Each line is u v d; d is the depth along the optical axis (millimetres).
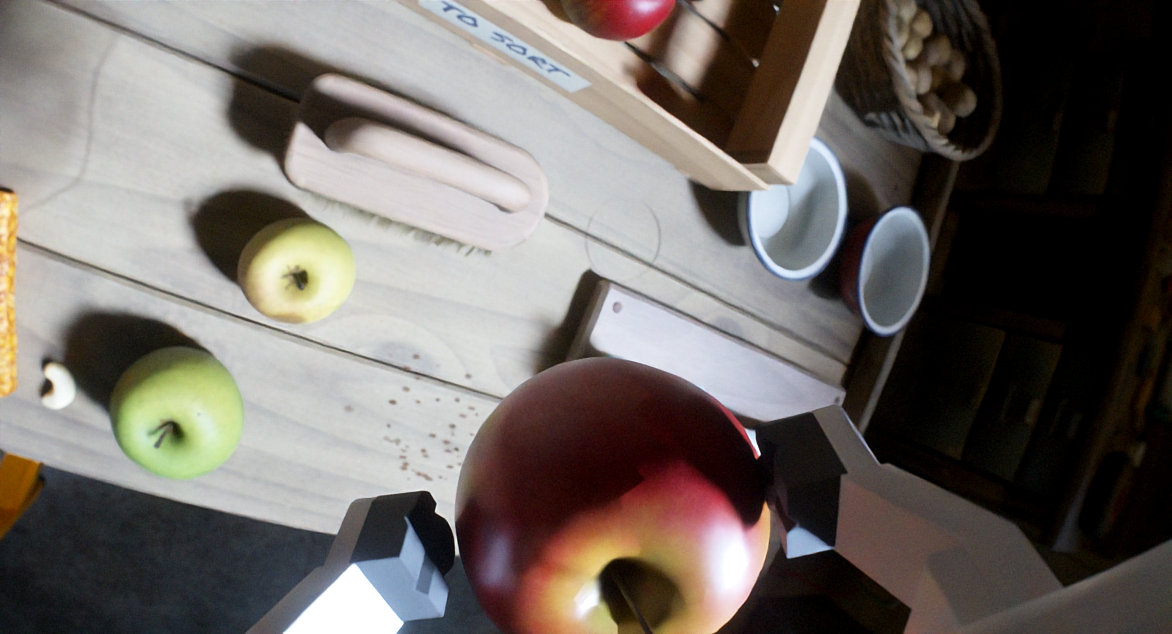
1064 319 1669
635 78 370
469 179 243
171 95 252
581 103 347
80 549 879
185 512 977
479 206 295
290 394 318
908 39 426
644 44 367
